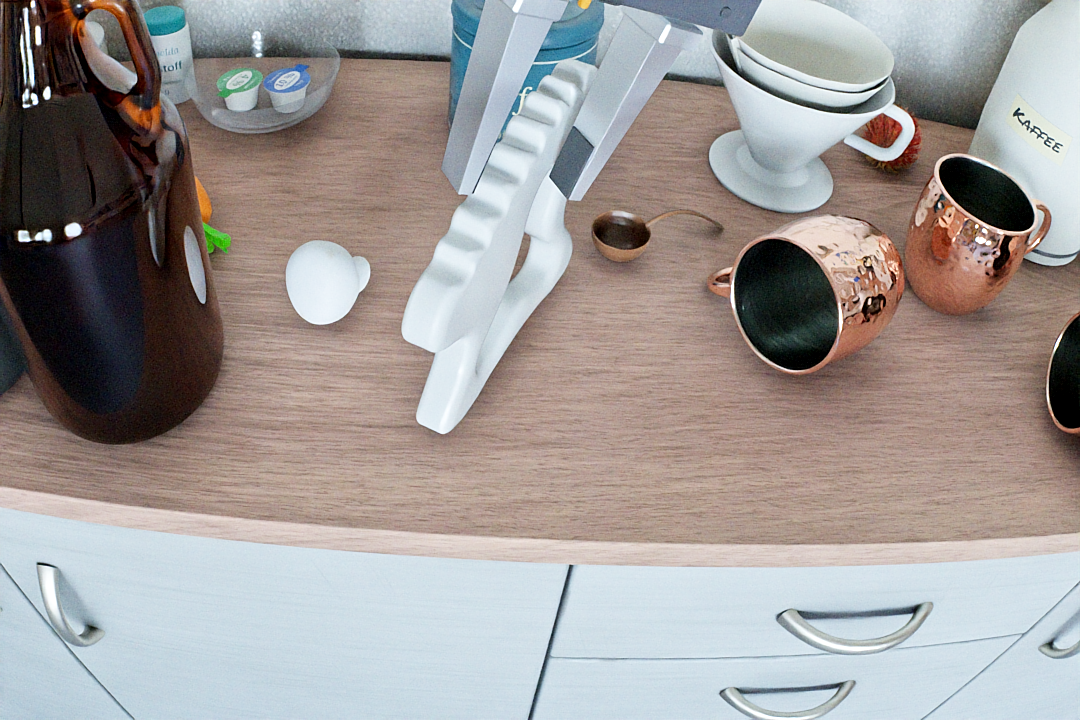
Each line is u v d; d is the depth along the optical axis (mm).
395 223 609
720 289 565
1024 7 694
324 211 612
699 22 391
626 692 658
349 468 480
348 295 523
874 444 522
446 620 554
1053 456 527
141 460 467
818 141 607
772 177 666
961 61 751
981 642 629
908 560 491
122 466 463
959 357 578
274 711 718
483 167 417
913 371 565
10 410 476
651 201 650
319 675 640
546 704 678
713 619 556
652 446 508
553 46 577
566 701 672
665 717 710
